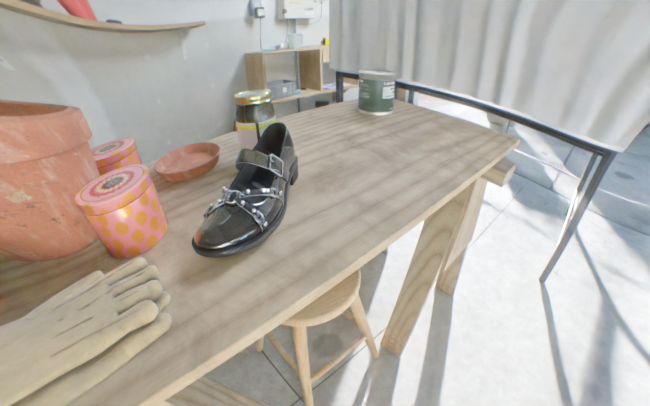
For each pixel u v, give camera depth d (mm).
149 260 332
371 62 1392
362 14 1255
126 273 285
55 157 278
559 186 2037
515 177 2107
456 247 769
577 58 738
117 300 247
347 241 369
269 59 1963
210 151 586
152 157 1702
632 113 701
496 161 607
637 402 789
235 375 902
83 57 1190
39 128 256
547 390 820
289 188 472
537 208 1758
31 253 306
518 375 881
